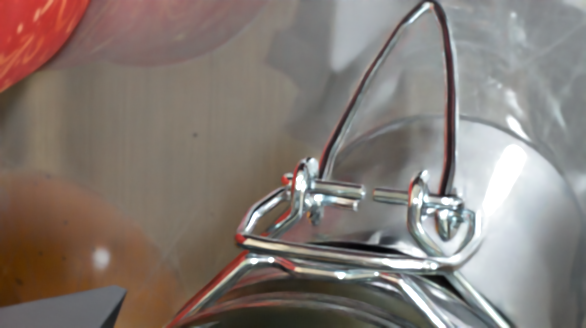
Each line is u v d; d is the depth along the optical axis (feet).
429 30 0.678
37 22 0.616
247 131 0.714
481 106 0.681
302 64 0.699
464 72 0.679
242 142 0.716
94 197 0.745
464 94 0.681
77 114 0.736
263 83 0.706
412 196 0.447
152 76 0.721
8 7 0.571
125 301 0.754
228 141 0.718
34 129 0.745
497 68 0.674
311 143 0.707
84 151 0.740
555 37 0.664
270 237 0.464
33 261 0.763
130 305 0.754
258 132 0.713
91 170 0.742
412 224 0.448
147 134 0.729
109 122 0.733
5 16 0.570
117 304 0.475
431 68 0.683
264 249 0.426
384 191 0.458
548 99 0.672
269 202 0.482
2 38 0.576
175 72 0.717
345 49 0.691
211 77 0.713
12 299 0.772
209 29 0.707
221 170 0.723
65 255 0.757
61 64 0.732
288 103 0.705
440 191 0.478
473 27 0.673
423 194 0.449
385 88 0.691
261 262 0.435
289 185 0.465
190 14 0.708
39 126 0.743
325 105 0.701
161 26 0.713
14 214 0.759
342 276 0.424
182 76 0.716
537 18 0.664
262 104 0.709
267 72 0.704
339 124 0.503
